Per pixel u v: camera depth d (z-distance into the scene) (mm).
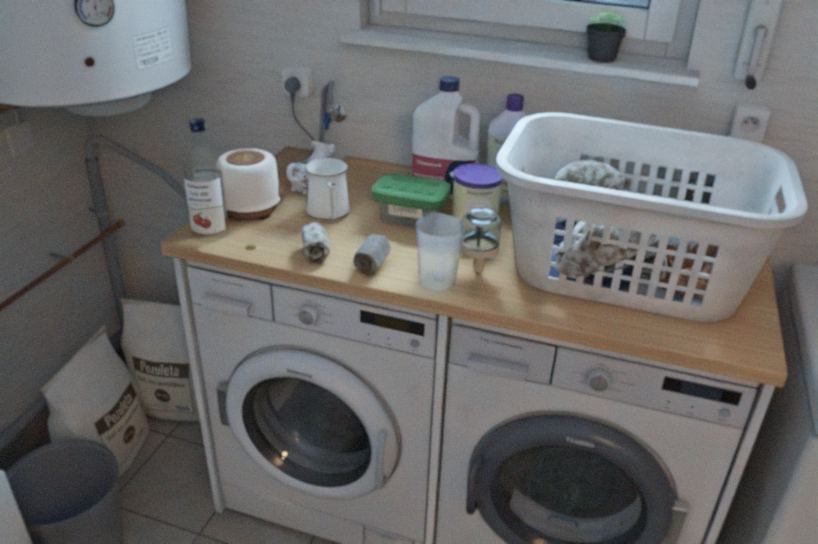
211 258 1584
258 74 2023
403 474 1784
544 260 1440
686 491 1532
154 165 2167
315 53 1937
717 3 1573
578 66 1668
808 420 1335
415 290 1479
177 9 1698
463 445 1672
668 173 1593
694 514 1555
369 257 1494
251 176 1645
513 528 1703
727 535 1790
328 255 1586
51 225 2198
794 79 1596
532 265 1465
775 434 1544
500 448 1577
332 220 1668
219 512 2101
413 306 1472
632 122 1760
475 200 1625
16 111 1959
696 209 1246
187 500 2136
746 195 1541
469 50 1732
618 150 1609
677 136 1560
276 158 2026
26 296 2154
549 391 1518
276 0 1898
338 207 1704
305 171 1811
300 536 2043
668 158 1582
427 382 1613
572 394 1503
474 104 1866
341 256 1584
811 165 1673
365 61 1904
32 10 1469
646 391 1437
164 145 2248
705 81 1660
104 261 2465
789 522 1397
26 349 2193
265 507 2036
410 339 1563
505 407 1577
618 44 1651
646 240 1335
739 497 1750
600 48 1651
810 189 1700
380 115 1966
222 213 1608
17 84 1549
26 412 2196
